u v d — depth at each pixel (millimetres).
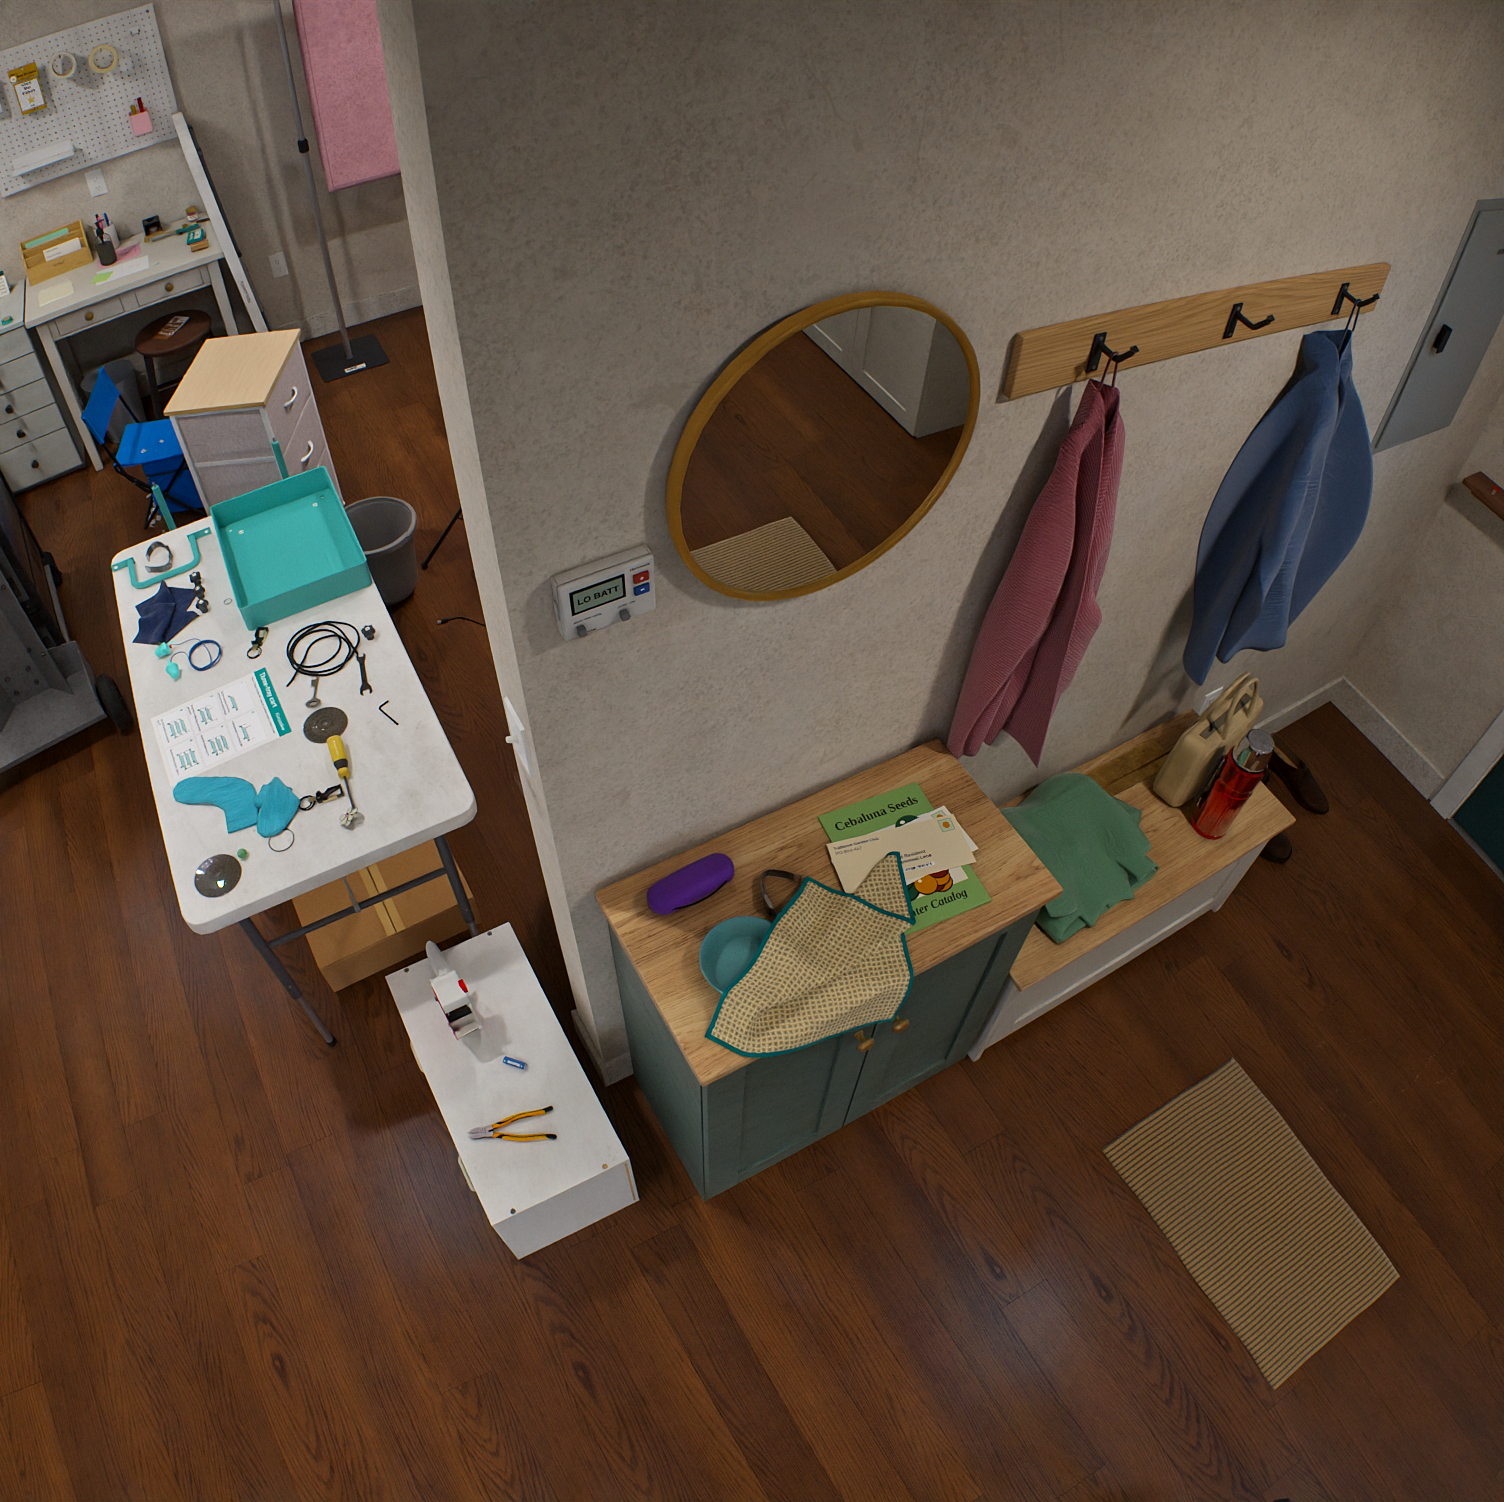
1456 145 1473
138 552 2469
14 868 2739
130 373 3808
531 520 1179
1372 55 1226
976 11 943
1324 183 1397
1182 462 1781
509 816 2915
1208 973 2676
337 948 2506
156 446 3455
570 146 872
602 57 819
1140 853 2280
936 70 981
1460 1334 2073
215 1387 1973
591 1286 2177
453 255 898
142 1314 2051
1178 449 1743
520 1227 2041
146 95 3265
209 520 2542
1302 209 1421
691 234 1005
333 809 2017
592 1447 1968
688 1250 2235
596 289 1001
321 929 2535
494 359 1003
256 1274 2137
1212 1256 2221
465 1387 2028
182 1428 1909
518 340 1000
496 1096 2110
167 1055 2439
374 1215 2243
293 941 2654
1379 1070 2503
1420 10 1192
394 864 2657
